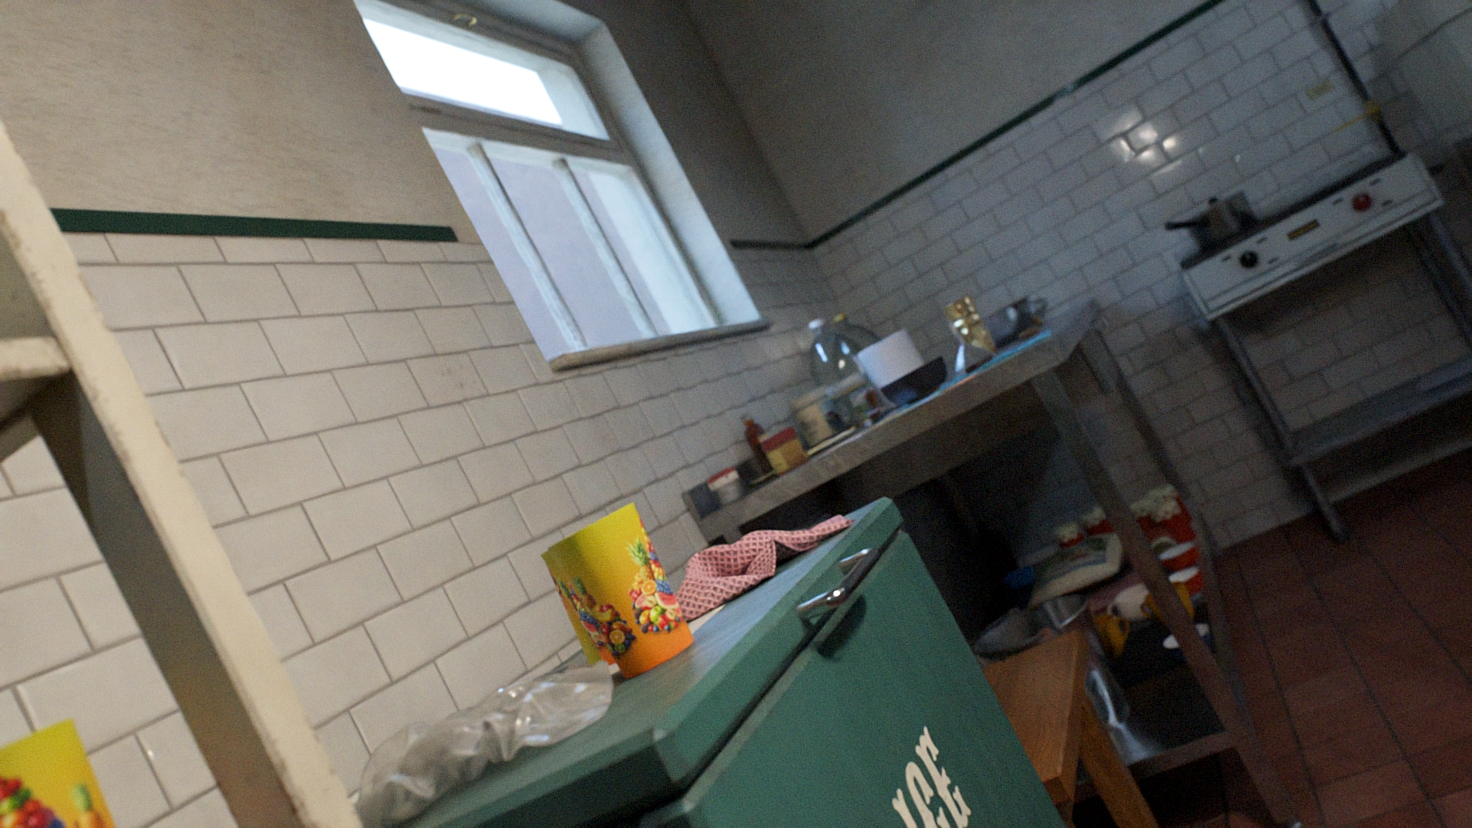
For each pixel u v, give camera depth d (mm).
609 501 1869
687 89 3491
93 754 953
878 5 3724
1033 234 3652
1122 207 3556
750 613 918
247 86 1573
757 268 3229
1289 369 3463
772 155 3902
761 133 3905
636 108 3084
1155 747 1928
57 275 648
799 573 1005
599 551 899
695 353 2509
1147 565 1864
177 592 628
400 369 1556
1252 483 3538
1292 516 3513
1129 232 3559
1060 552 3199
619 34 3154
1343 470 3452
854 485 2723
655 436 2138
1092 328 2629
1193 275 3092
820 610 896
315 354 1422
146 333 1211
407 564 1382
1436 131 3200
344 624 1252
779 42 3845
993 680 1803
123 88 1362
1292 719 2245
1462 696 2008
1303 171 3384
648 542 930
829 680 905
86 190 1238
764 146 3907
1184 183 3493
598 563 899
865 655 997
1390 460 3407
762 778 740
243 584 1162
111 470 632
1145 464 3631
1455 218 3277
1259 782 1851
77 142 1260
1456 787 1762
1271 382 3484
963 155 3687
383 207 1717
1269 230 3019
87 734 955
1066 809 1465
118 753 970
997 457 3778
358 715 1209
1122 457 3650
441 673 1347
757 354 2873
